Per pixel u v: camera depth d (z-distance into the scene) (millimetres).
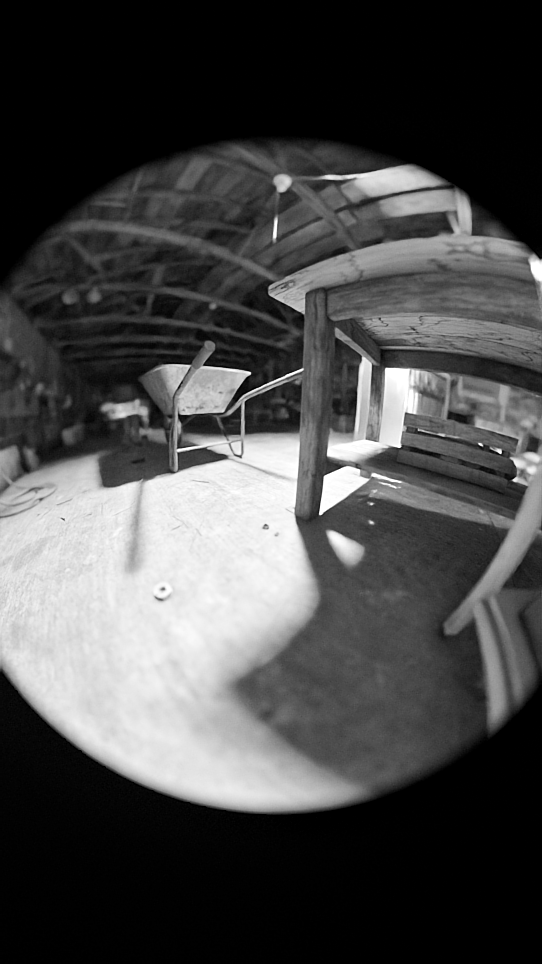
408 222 822
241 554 468
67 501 580
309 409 517
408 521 611
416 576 368
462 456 394
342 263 260
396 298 270
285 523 614
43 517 426
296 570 423
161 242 1269
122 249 971
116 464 1140
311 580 393
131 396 3778
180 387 715
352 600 333
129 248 1031
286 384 6193
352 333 548
